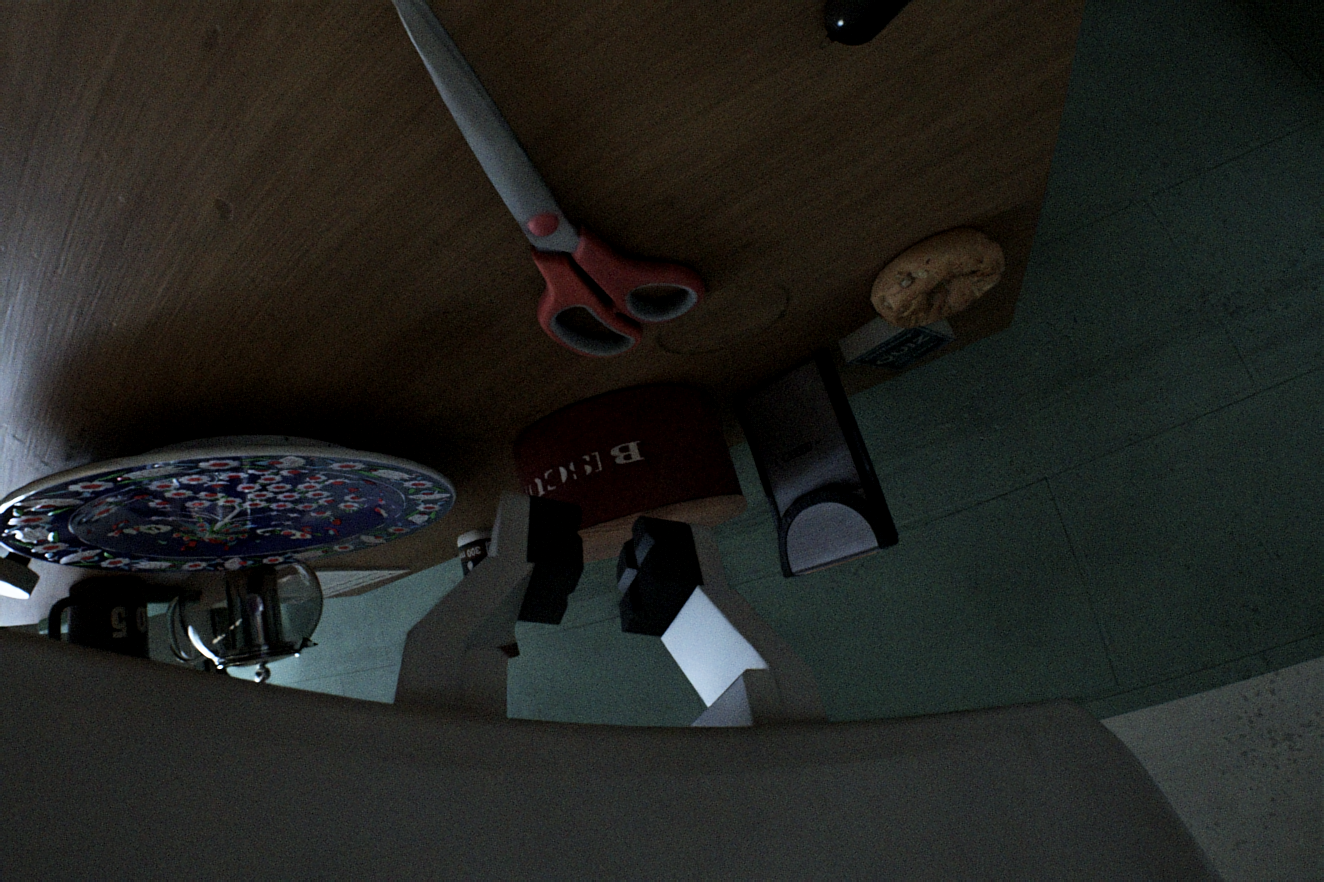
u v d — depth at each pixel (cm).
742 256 25.4
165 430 23.3
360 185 14.8
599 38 12.7
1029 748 7.3
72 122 9.3
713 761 5.8
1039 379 47.8
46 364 15.8
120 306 15.0
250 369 21.4
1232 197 38.8
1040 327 48.1
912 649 51.1
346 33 10.3
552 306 23.0
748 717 7.3
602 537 34.5
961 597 49.3
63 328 14.7
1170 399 41.1
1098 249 45.5
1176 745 36.9
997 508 48.7
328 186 14.3
